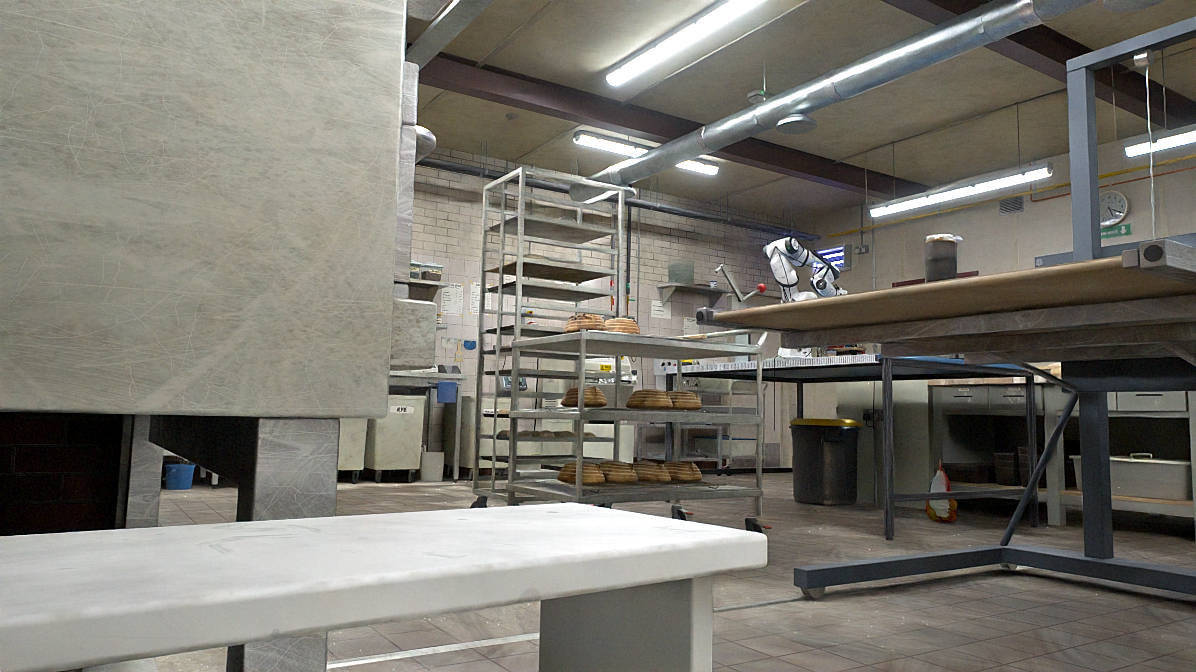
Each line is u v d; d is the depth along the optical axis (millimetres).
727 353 3775
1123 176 6834
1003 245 7681
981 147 7154
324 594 313
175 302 542
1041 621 2377
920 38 4406
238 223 567
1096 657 2018
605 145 7088
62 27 518
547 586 377
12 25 504
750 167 7881
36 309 500
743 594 2645
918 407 5518
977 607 2539
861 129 6786
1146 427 4922
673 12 4904
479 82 5725
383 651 1922
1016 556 3105
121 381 522
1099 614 2484
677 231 8932
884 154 7404
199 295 550
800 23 5002
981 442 5633
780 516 4820
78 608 265
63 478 2201
